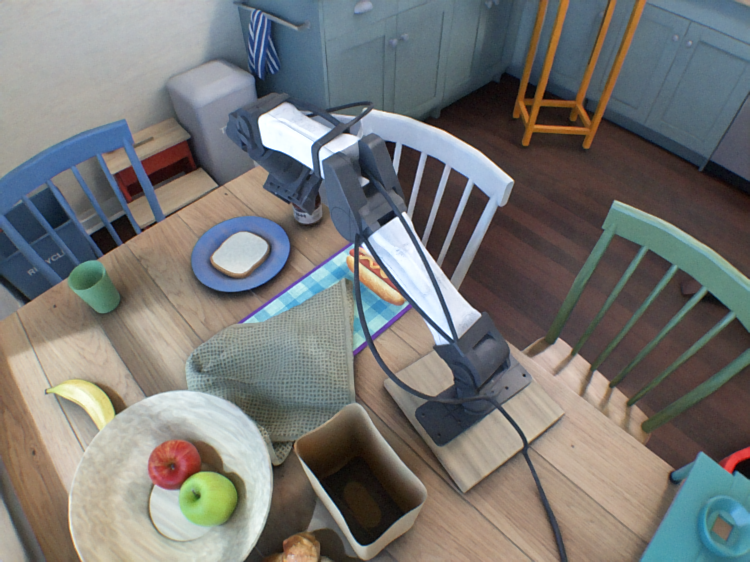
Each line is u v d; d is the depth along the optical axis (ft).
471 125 8.271
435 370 2.454
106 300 2.686
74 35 4.961
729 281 2.506
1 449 2.195
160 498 2.062
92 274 2.731
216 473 1.995
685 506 1.770
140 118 6.257
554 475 2.143
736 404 4.803
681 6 6.195
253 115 2.183
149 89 6.098
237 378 2.369
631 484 2.094
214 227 3.146
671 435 4.624
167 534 1.959
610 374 5.118
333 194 1.943
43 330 2.684
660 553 1.659
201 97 5.655
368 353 2.591
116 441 2.049
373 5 5.625
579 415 2.335
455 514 2.045
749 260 6.197
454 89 8.142
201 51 6.322
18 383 2.449
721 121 6.716
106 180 6.417
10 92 4.786
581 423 2.306
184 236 3.180
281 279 2.930
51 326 2.704
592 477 2.128
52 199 5.839
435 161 7.593
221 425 2.158
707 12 5.966
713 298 5.772
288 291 2.856
